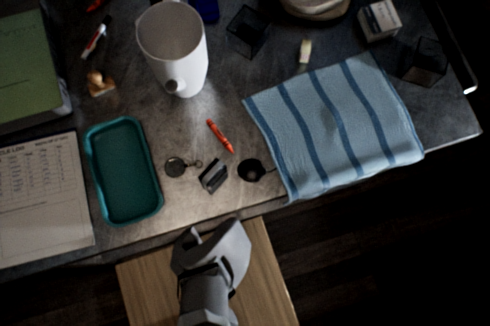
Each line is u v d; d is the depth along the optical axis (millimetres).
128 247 1567
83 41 1003
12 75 974
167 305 944
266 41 1005
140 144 932
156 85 975
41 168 918
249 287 954
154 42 873
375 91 970
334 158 928
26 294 1713
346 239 1774
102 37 1005
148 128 949
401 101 962
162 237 1576
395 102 961
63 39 1004
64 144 932
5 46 992
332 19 997
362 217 1797
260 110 956
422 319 1696
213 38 1006
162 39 890
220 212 903
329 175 915
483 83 1954
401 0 1034
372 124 950
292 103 961
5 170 916
